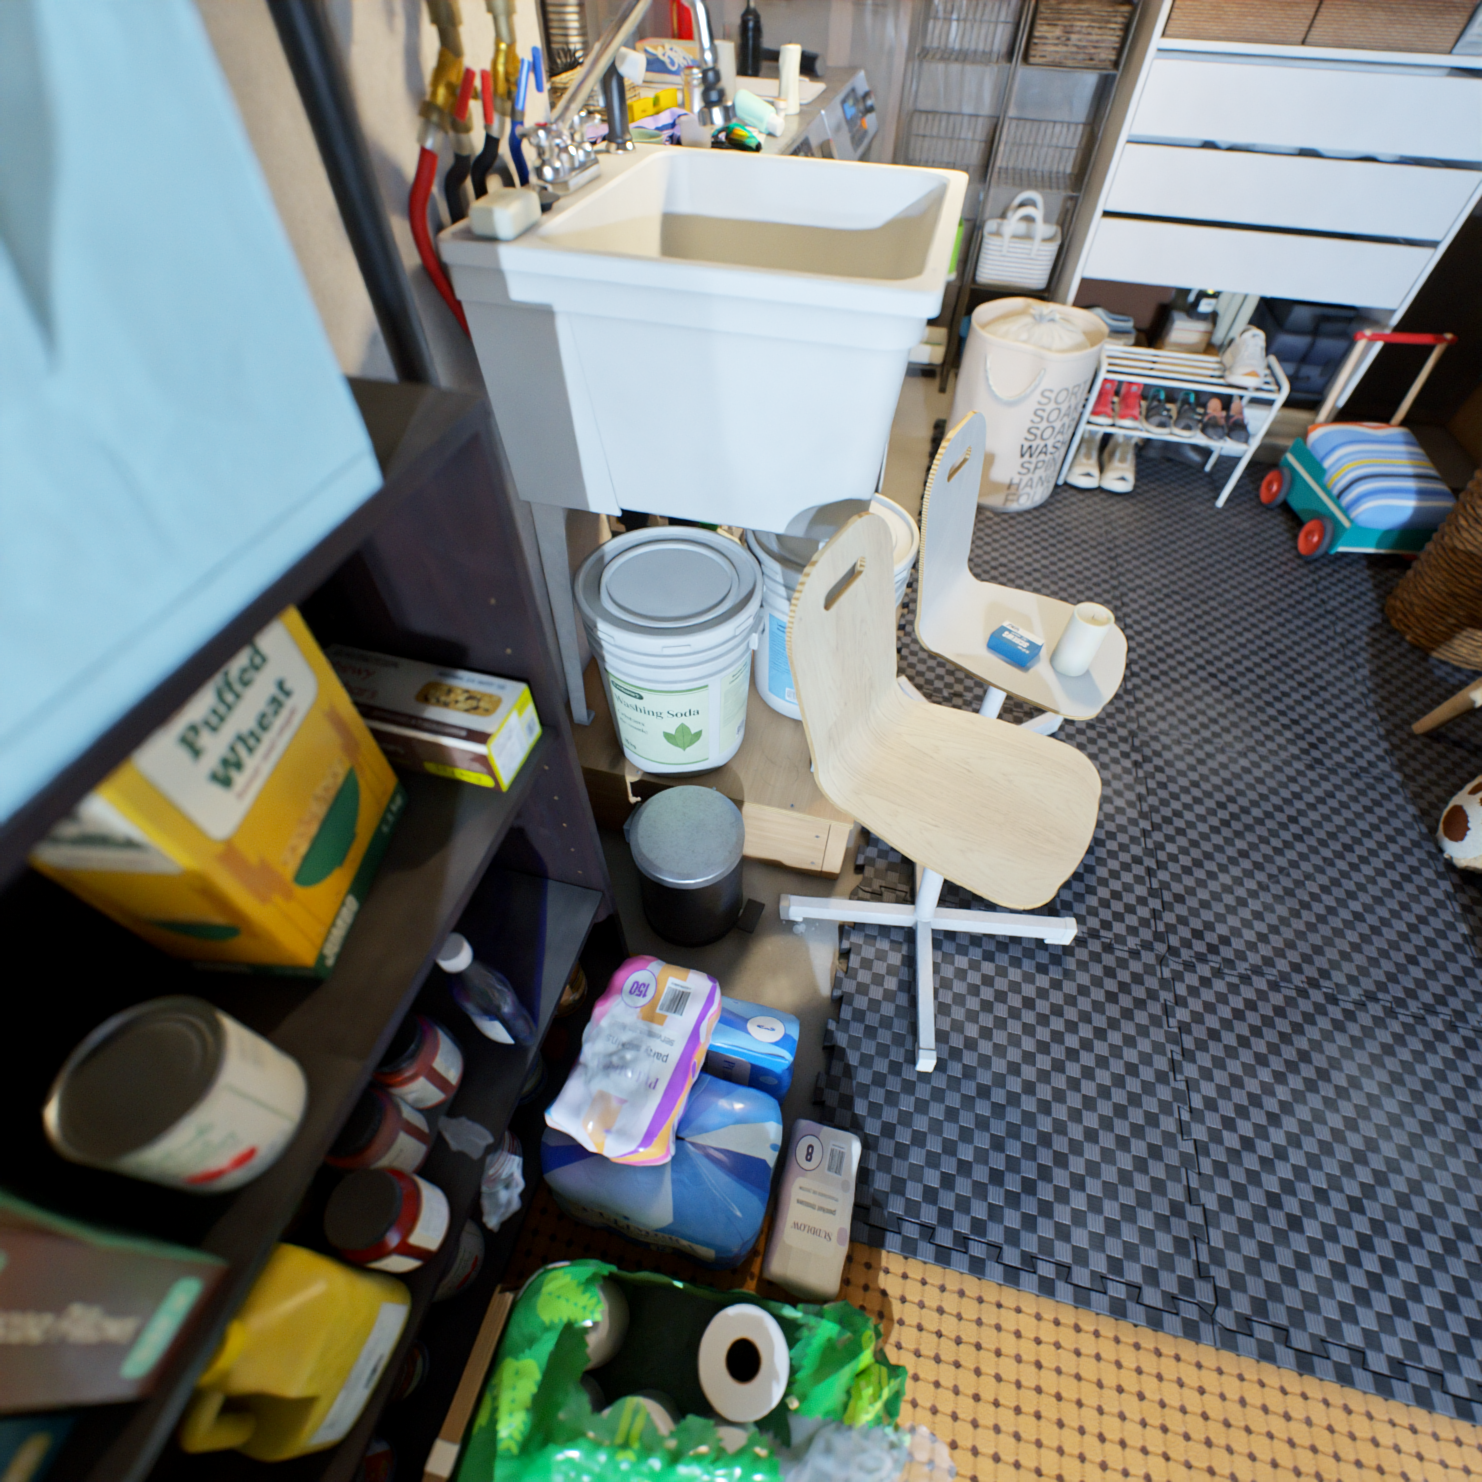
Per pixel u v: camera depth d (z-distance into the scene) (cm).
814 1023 130.5
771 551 124.2
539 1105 113.6
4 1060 56.0
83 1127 44.1
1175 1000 132.8
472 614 70.3
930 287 72.9
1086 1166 114.5
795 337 79.1
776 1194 107.7
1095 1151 115.9
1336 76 190.6
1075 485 246.2
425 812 73.3
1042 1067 124.1
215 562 35.5
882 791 105.4
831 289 73.6
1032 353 201.7
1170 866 150.8
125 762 32.8
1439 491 204.6
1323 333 244.3
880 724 112.5
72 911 58.8
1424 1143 117.8
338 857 62.5
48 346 26.8
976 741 110.3
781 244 114.5
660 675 114.5
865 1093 120.7
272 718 53.2
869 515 91.1
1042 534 229.3
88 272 27.5
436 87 72.0
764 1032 110.1
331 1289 63.4
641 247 107.9
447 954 76.6
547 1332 78.7
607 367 88.2
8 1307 34.5
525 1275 105.3
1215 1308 103.4
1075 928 131.9
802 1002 132.9
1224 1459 94.5
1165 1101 121.0
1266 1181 113.7
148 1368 43.8
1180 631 200.0
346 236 72.9
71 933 59.1
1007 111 230.3
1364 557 225.2
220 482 34.7
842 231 111.4
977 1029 128.0
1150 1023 129.4
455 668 77.5
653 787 139.5
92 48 26.4
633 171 101.8
